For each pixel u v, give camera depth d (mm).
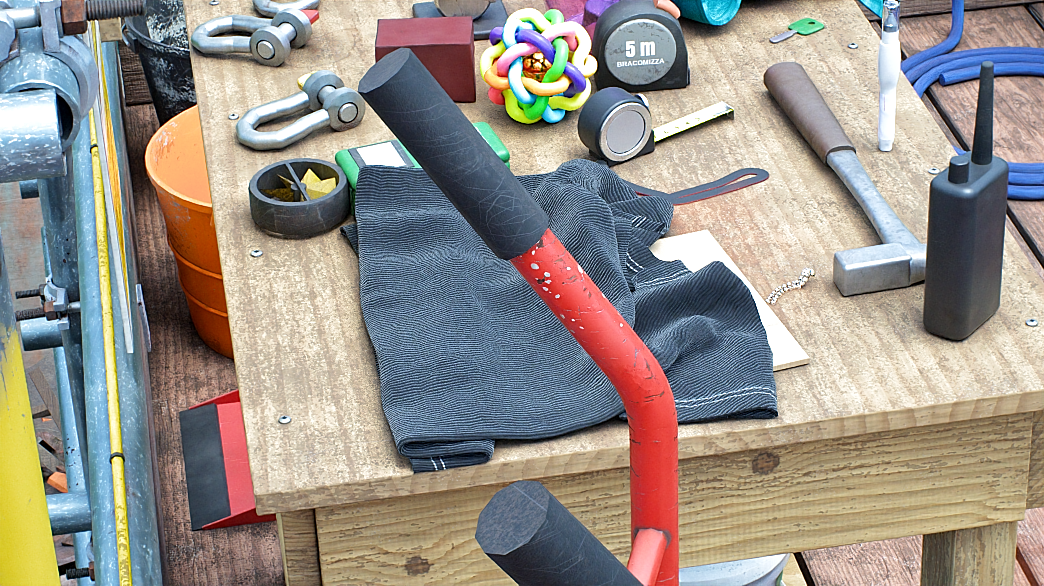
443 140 1291
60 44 1404
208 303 3140
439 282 1740
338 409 1652
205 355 3190
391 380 1644
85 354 2096
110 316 2101
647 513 1413
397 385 1640
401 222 1806
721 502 1680
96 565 1857
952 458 1694
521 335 1701
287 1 2177
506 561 961
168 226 3130
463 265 1758
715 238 1816
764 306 1727
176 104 3402
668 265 1768
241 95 2032
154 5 3518
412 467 1588
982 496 1716
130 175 3513
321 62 2076
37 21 1399
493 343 1686
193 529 2883
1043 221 3387
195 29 2110
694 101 1994
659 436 1386
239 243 1836
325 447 1616
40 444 6469
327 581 1658
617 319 1357
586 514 1666
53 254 2812
